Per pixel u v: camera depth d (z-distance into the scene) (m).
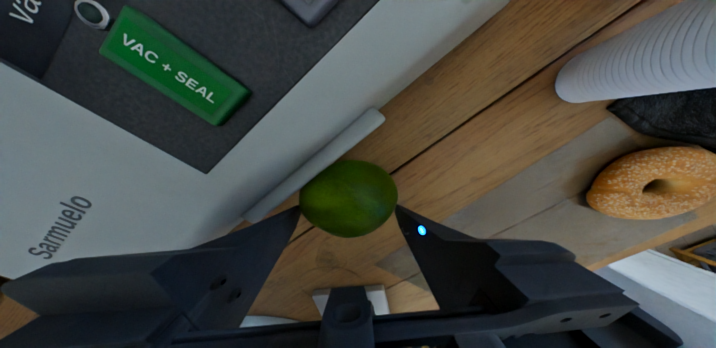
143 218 0.079
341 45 0.054
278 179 0.082
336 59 0.055
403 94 0.130
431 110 0.134
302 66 0.055
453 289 0.068
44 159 0.067
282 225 0.091
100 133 0.063
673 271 0.907
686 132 0.127
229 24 0.051
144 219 0.079
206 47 0.053
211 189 0.073
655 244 0.189
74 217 0.078
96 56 0.053
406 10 0.050
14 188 0.072
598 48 0.102
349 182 0.091
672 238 0.185
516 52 0.120
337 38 0.052
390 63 0.057
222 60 0.054
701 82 0.076
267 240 0.079
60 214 0.077
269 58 0.054
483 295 0.053
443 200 0.166
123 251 0.087
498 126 0.139
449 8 0.051
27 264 0.090
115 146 0.065
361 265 0.200
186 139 0.064
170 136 0.063
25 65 0.054
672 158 0.125
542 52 0.120
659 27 0.078
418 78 0.126
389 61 0.057
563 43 0.118
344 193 0.088
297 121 0.063
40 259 0.088
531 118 0.137
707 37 0.066
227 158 0.068
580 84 0.112
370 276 0.208
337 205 0.087
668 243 1.309
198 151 0.066
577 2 0.109
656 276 0.877
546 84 0.127
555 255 0.050
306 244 0.188
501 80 0.126
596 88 0.107
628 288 0.896
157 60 0.051
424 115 0.136
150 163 0.068
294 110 0.061
